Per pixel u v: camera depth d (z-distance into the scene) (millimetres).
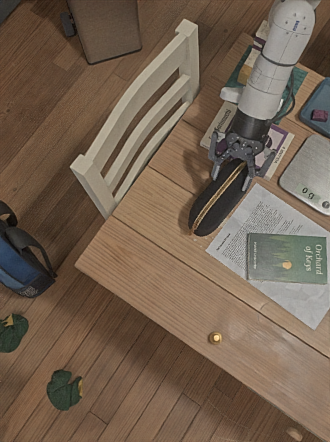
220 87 1153
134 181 1150
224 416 1643
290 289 1020
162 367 1688
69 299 1755
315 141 1093
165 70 971
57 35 2058
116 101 1972
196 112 1136
